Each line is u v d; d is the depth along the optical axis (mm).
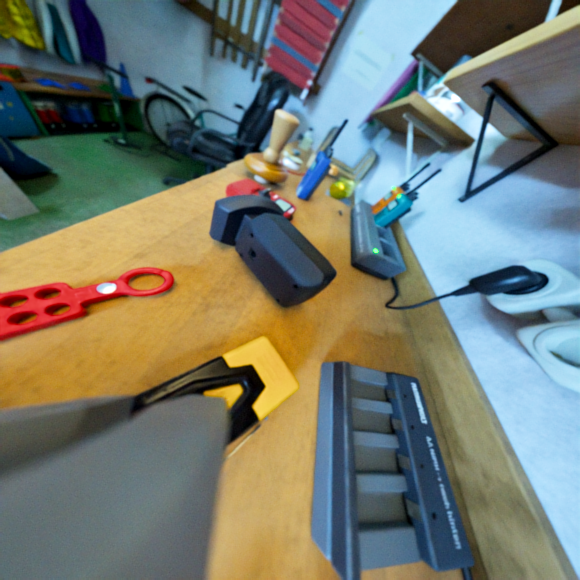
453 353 224
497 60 200
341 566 88
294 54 1193
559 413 153
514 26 509
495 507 144
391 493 123
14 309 110
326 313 233
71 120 1487
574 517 127
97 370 116
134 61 1554
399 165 778
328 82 1455
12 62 1221
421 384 224
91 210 1112
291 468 125
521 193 282
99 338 126
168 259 186
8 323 106
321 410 149
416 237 429
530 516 130
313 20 1085
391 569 115
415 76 1054
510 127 314
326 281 152
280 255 159
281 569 98
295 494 118
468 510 153
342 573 86
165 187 1539
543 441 152
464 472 166
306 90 1316
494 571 130
